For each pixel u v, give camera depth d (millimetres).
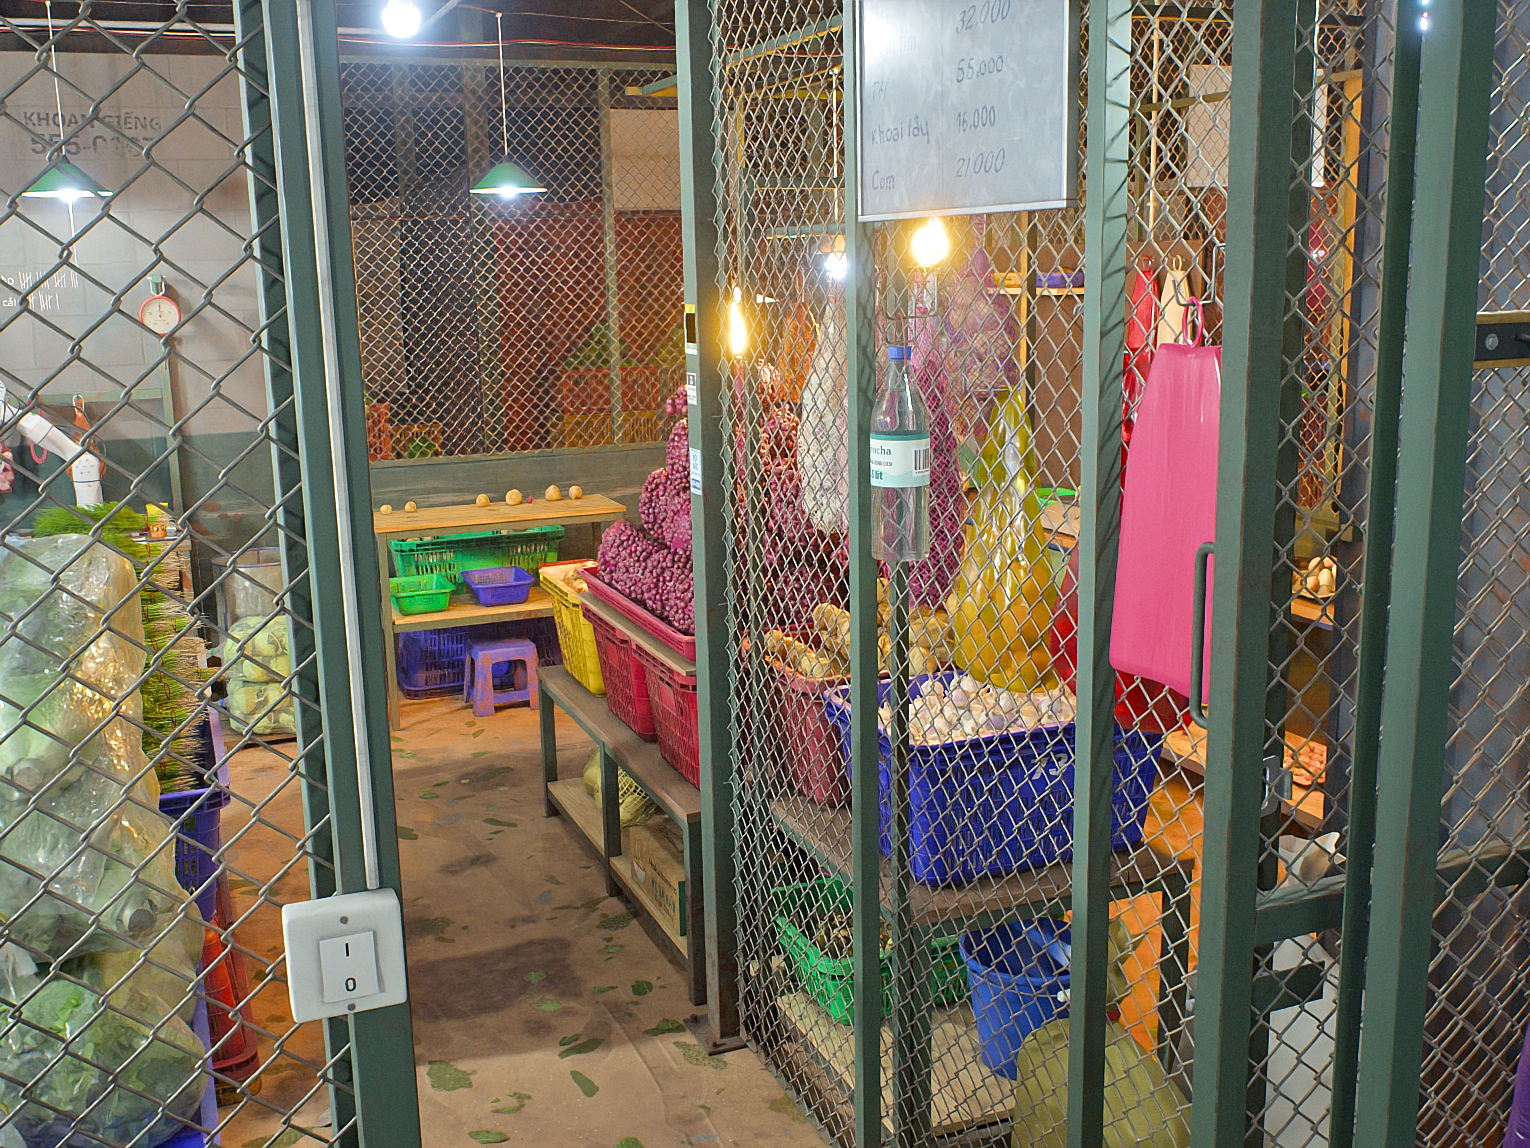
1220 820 1476
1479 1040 1580
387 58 6271
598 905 4194
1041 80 1839
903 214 2189
